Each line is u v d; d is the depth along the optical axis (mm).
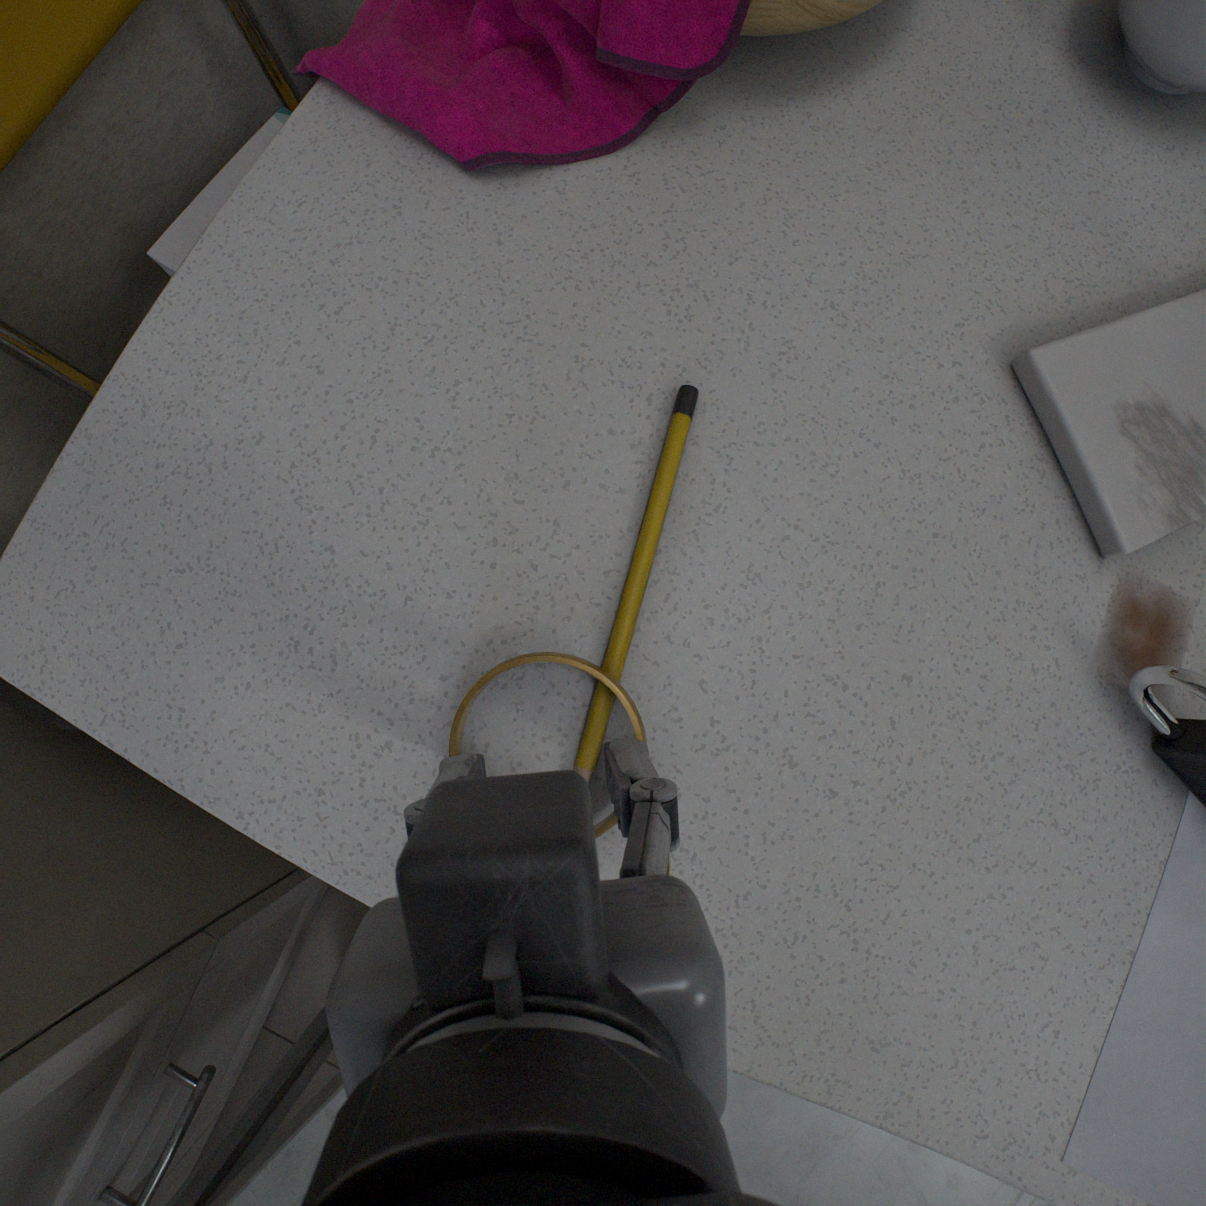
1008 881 210
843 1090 198
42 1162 354
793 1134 280
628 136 246
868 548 226
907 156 254
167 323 232
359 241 239
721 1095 75
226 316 233
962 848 211
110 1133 432
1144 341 228
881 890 208
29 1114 326
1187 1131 197
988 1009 203
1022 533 229
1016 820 213
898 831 212
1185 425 223
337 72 239
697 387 233
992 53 265
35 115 351
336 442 226
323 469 225
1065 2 271
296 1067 636
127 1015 378
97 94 508
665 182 247
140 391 228
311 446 226
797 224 246
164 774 207
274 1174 270
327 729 212
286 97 513
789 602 222
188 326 232
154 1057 452
